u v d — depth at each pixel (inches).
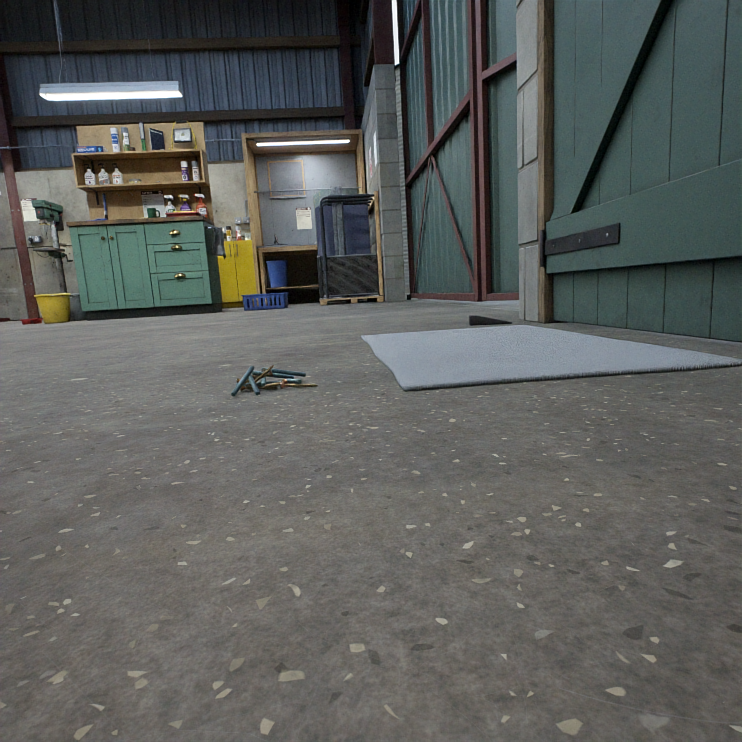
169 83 228.30
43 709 6.14
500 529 9.94
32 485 14.06
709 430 15.30
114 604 8.22
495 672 6.30
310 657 6.75
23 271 276.68
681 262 35.35
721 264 31.81
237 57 276.24
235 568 9.09
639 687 5.94
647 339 37.43
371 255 206.29
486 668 6.37
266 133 241.77
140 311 188.35
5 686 6.56
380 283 206.60
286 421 19.50
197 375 32.96
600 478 12.16
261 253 258.06
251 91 279.62
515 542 9.41
